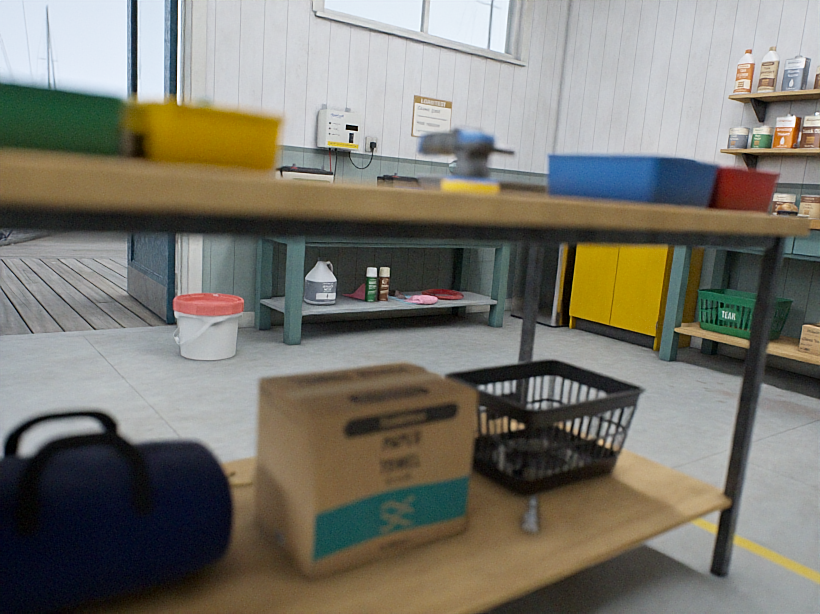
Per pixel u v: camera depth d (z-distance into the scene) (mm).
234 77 3589
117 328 3624
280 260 3949
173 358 3125
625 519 1430
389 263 4420
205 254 3676
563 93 5037
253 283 3875
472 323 4517
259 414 1254
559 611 1425
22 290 4475
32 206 612
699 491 1602
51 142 641
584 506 1477
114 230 658
